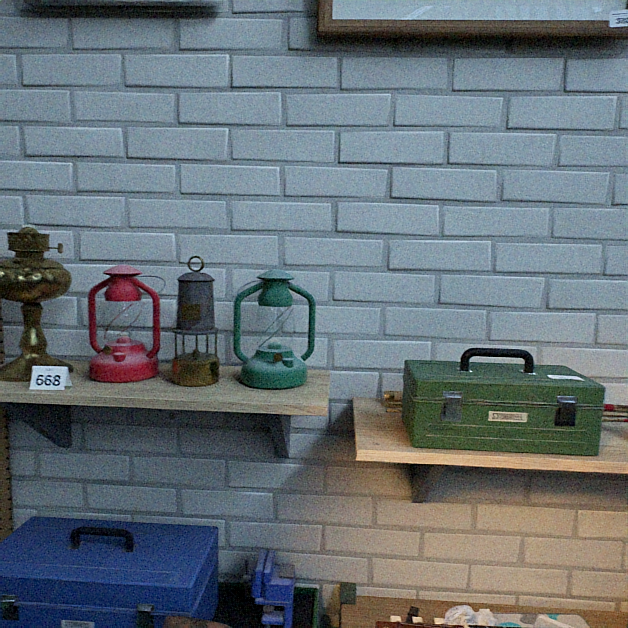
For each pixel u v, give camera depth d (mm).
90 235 1096
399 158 1038
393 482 1131
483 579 1148
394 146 1035
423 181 1041
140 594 900
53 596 911
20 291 919
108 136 1066
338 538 1155
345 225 1062
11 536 1031
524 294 1060
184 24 1029
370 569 1163
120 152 1069
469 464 801
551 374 860
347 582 1153
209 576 1021
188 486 1162
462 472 1119
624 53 991
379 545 1152
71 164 1081
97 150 1072
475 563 1146
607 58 994
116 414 1148
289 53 1027
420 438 818
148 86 1050
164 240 1088
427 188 1042
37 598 913
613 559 1122
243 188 1065
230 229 1080
